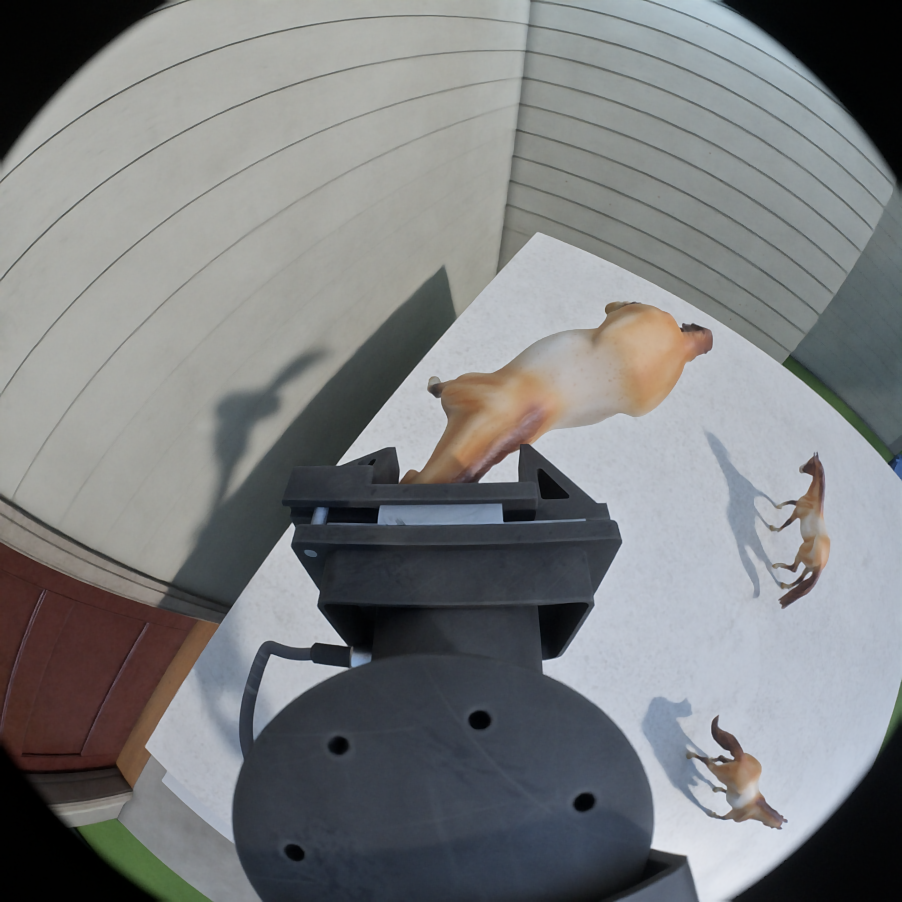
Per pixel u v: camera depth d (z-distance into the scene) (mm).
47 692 489
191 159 371
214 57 266
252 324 682
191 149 359
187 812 744
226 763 371
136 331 457
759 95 510
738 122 647
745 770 269
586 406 187
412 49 530
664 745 395
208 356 622
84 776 561
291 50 352
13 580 404
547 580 113
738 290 1132
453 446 183
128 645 802
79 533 474
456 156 938
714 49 469
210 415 695
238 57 296
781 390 695
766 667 432
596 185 1161
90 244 310
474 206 1214
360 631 156
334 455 1257
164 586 723
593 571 132
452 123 822
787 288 977
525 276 796
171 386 573
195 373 611
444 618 110
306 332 843
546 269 813
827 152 482
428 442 605
